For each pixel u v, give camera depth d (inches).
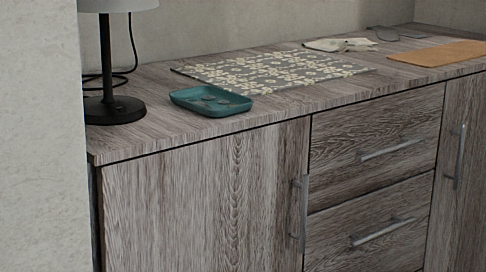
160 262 43.25
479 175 66.47
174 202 42.60
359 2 74.30
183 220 43.50
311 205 51.37
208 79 53.06
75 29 34.67
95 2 39.03
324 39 67.19
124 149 38.98
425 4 79.55
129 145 39.39
